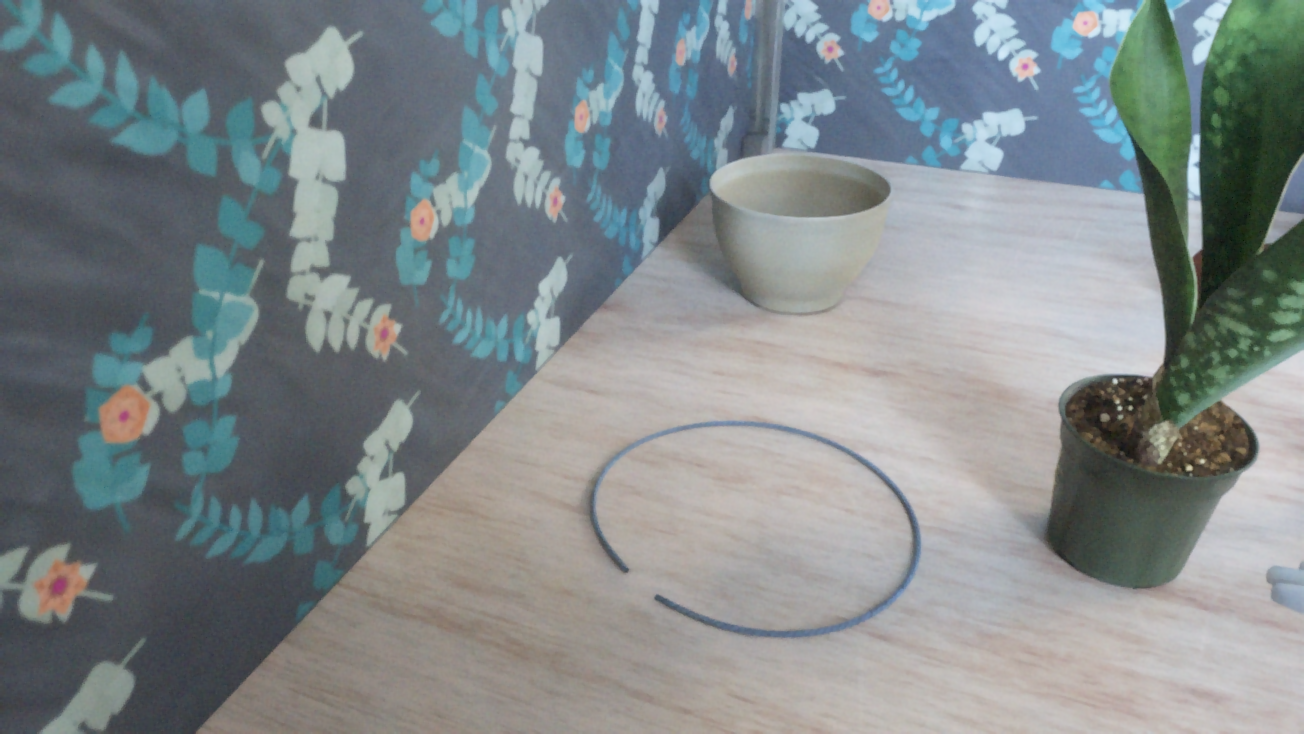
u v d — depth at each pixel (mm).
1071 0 1029
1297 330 420
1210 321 454
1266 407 728
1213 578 574
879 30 1120
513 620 548
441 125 579
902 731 483
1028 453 680
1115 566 558
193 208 417
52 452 376
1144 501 527
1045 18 1048
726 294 891
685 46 942
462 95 594
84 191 366
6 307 347
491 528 615
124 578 422
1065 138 1101
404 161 552
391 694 504
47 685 395
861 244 802
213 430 454
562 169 744
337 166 499
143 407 413
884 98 1156
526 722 489
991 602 558
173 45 391
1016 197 1092
